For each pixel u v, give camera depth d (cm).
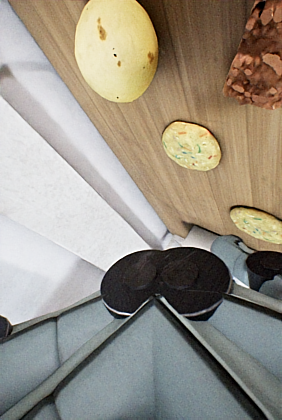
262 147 18.6
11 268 33.8
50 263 38.1
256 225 27.2
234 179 23.9
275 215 25.3
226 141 20.1
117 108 26.0
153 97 21.0
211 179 26.3
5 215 27.8
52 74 29.3
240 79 13.3
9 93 26.9
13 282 34.8
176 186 33.5
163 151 27.4
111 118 28.6
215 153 21.0
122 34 14.1
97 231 38.9
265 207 25.1
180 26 15.0
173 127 21.5
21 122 25.7
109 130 31.7
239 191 25.2
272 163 19.4
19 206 28.4
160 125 23.6
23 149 26.6
